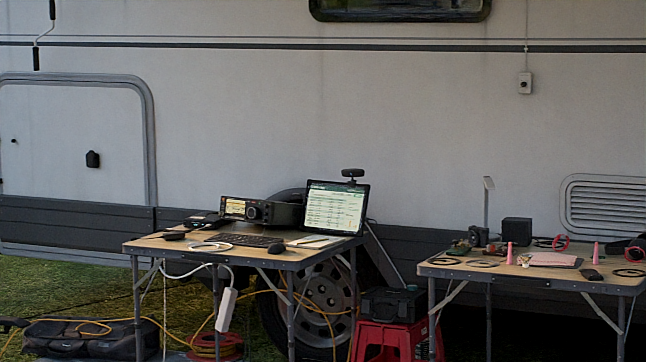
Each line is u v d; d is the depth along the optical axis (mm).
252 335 6391
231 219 5421
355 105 5527
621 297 4459
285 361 5980
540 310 5277
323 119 5606
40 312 6939
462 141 5329
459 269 4691
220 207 5461
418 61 5366
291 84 5653
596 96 5048
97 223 6209
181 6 5851
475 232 5052
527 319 6483
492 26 5199
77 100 6181
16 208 6427
